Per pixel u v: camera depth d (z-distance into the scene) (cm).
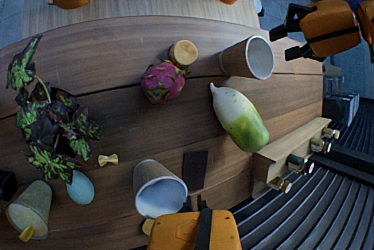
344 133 112.3
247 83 44.7
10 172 20.1
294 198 62.6
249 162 52.3
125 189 34.8
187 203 23.1
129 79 30.7
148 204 30.3
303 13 16.9
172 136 37.5
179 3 44.3
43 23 27.5
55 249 27.3
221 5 51.0
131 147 33.7
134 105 32.3
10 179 18.8
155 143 36.0
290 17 18.8
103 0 34.1
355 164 60.0
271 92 50.7
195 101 38.3
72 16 31.4
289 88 56.0
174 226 15.9
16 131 21.0
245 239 48.6
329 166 72.4
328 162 76.0
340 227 35.6
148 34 30.1
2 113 18.5
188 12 46.4
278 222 52.4
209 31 36.0
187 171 40.7
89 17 33.9
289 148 48.9
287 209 57.6
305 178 74.4
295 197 63.0
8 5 46.6
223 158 46.1
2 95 17.9
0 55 15.5
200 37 35.3
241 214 62.1
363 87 230.9
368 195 39.4
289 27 20.4
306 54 23.8
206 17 49.6
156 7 41.7
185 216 17.8
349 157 64.3
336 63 290.0
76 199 24.5
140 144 34.5
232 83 42.2
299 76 58.9
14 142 20.9
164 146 37.1
